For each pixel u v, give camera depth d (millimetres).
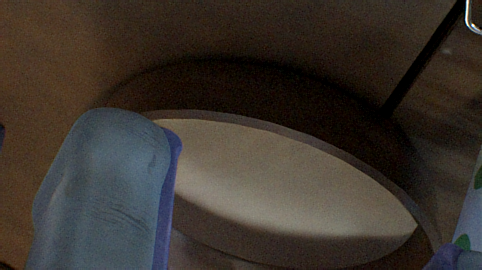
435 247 307
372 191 332
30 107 344
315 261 368
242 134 323
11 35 317
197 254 371
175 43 305
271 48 298
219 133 325
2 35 318
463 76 291
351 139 287
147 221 122
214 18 294
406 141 307
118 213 120
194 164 340
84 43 313
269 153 327
